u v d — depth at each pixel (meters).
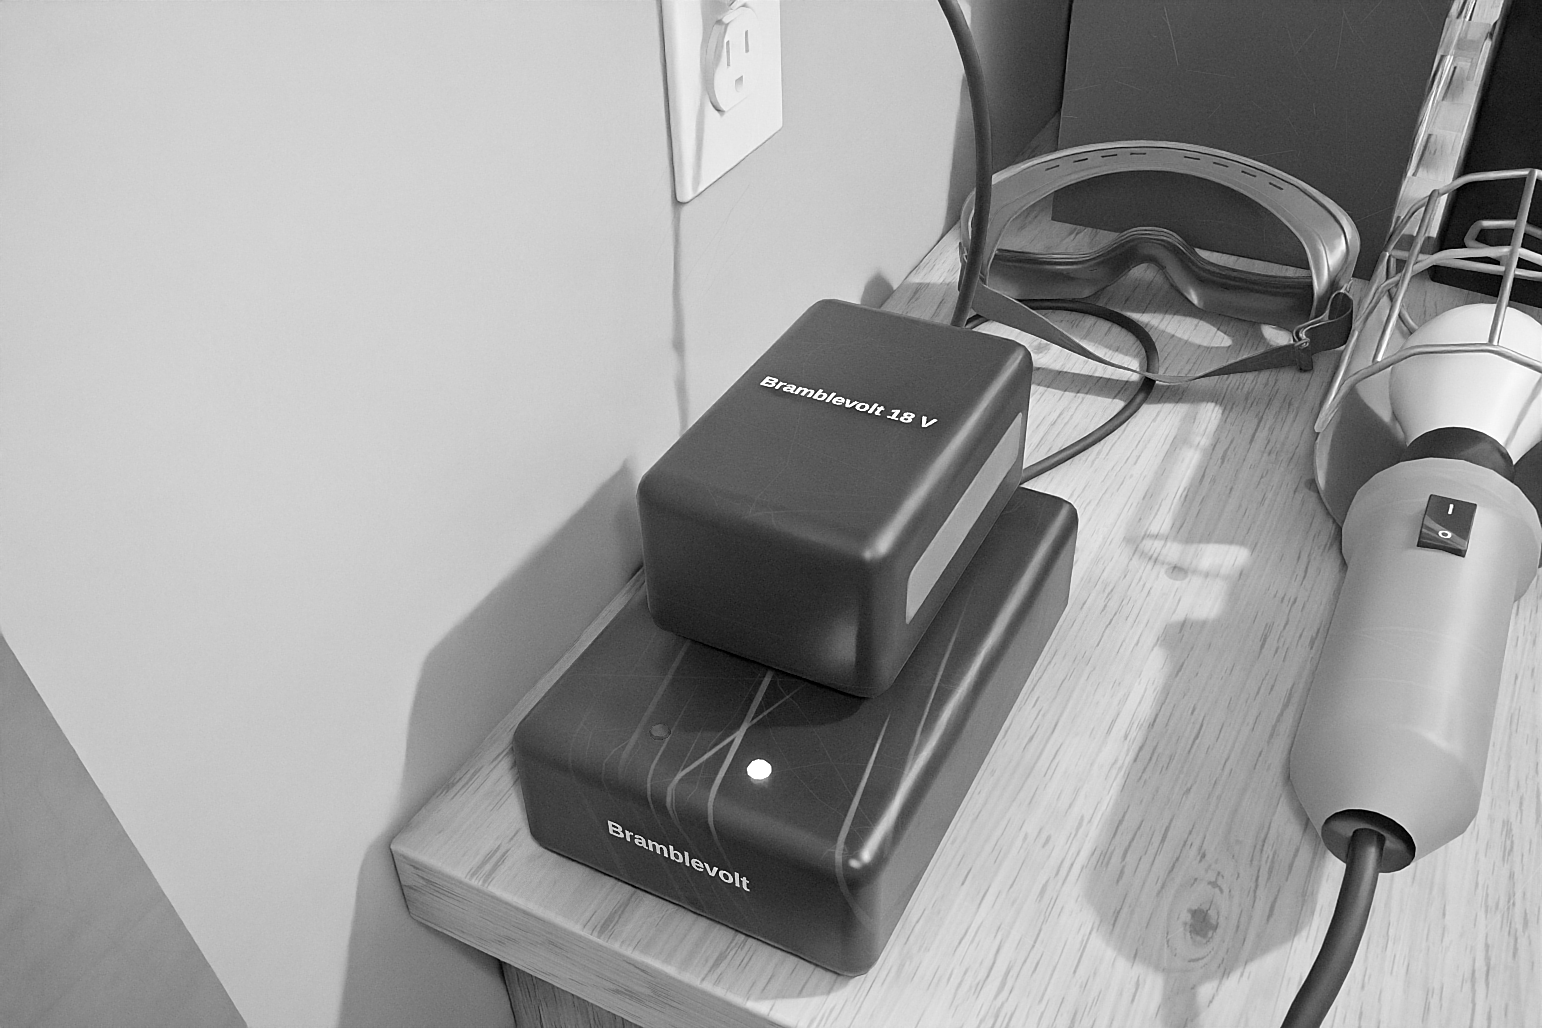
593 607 0.491
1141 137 0.675
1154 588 0.493
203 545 0.319
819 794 0.356
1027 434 0.570
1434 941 0.377
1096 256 0.659
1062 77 0.834
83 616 0.294
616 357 0.460
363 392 0.353
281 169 0.310
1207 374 0.575
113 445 0.289
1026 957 0.376
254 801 0.358
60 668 0.292
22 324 0.263
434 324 0.371
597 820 0.378
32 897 0.146
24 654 0.283
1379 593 0.391
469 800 0.424
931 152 0.670
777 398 0.394
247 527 0.330
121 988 0.158
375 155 0.335
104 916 0.154
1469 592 0.387
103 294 0.277
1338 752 0.352
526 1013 0.504
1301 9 0.610
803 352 0.413
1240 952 0.375
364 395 0.354
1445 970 0.369
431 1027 0.468
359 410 0.354
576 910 0.392
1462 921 0.381
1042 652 0.469
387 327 0.355
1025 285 0.637
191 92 0.283
